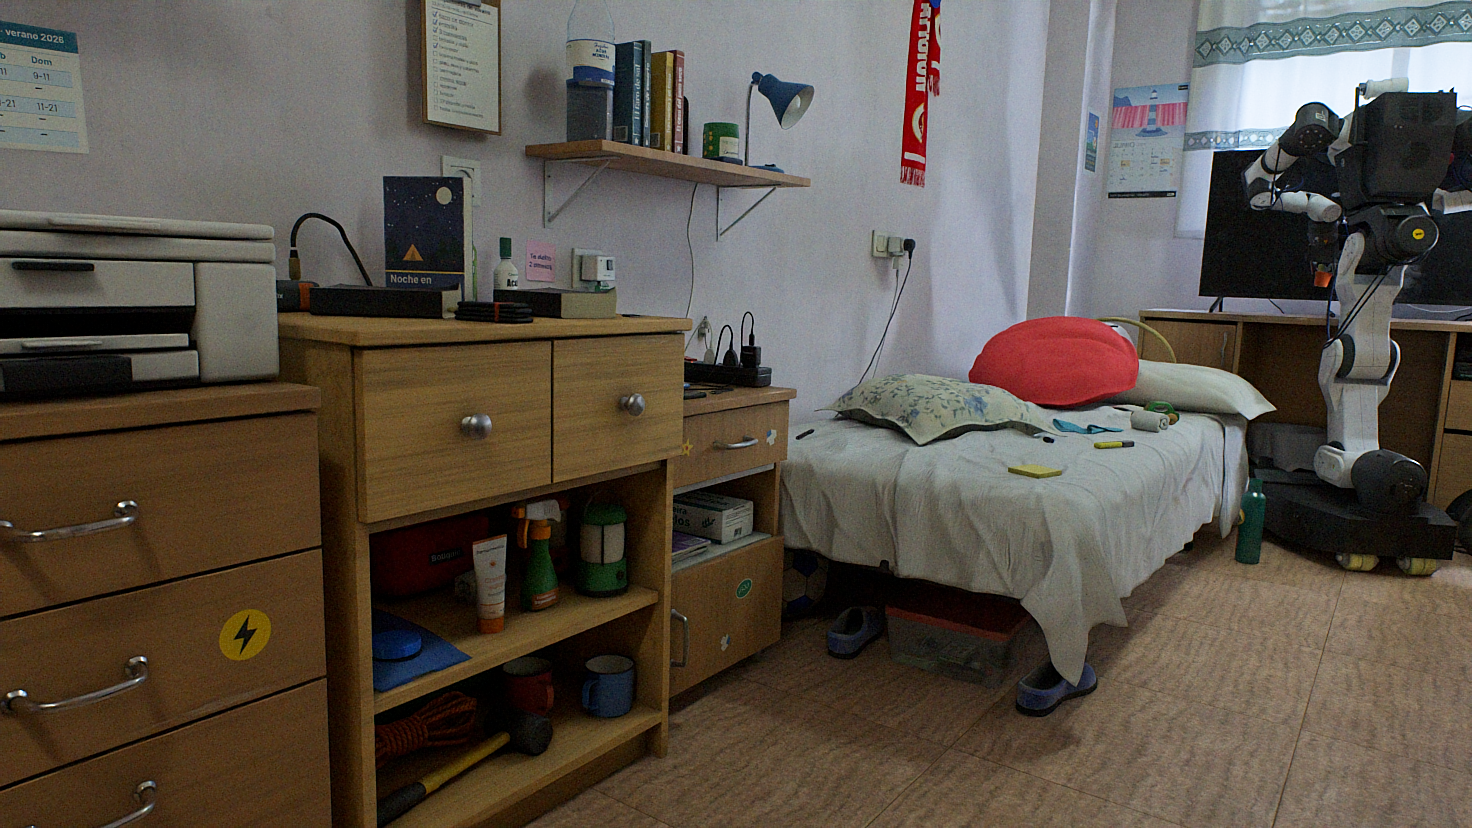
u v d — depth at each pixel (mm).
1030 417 2384
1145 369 3029
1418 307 3629
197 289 958
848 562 1966
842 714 1812
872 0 2769
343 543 1114
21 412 791
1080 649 1724
